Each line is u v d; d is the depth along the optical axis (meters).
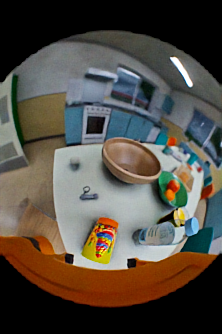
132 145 0.459
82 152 0.474
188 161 0.796
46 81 0.701
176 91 1.585
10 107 0.296
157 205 0.328
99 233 0.166
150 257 0.157
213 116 0.779
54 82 0.825
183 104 1.641
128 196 0.337
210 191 0.446
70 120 1.270
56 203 0.244
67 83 0.993
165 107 2.046
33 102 0.894
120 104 1.914
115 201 0.310
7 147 0.589
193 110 1.435
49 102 1.133
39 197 0.816
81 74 0.938
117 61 0.825
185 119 1.845
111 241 0.156
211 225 0.505
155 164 0.377
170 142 1.324
